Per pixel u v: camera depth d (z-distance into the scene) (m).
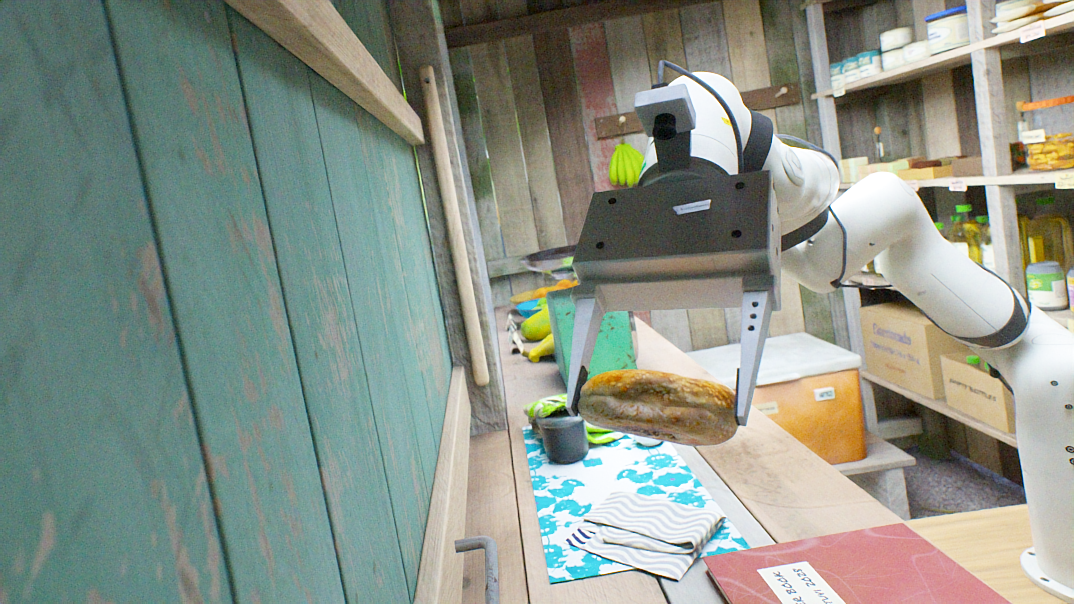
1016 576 0.846
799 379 2.197
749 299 0.384
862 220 0.785
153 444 0.192
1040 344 0.794
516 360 1.724
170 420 0.204
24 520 0.140
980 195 2.228
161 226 0.221
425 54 1.178
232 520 0.235
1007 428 1.879
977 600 0.580
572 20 2.499
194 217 0.247
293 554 0.287
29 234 0.156
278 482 0.284
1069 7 1.470
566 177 2.598
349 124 0.604
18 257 0.151
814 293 2.645
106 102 0.199
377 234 0.653
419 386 0.760
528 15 2.496
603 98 2.574
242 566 0.237
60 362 0.159
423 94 1.161
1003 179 1.703
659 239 0.428
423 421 0.742
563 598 0.699
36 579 0.141
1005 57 1.702
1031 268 1.697
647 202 0.462
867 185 0.793
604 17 2.499
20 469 0.141
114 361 0.180
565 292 1.455
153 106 0.230
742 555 0.692
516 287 2.633
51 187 0.167
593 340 0.428
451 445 0.823
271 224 0.337
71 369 0.162
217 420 0.237
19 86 0.162
